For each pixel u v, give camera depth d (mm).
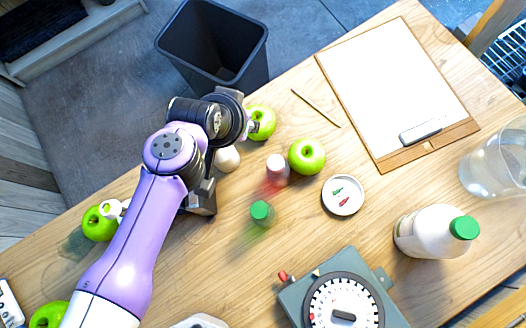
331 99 734
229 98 395
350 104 721
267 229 670
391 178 672
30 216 1386
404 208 652
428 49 743
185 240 681
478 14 806
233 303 637
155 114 1770
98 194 731
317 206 672
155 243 266
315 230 659
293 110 737
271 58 1789
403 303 606
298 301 583
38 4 1894
